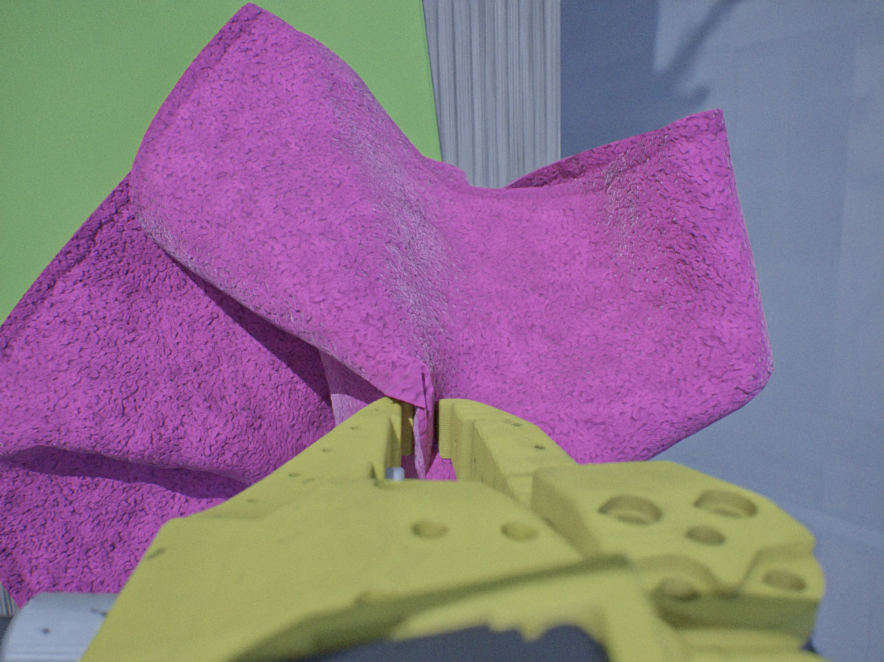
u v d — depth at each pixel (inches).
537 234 7.44
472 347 6.39
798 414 14.58
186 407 6.91
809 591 2.40
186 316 7.17
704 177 5.77
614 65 55.43
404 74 8.46
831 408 61.97
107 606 2.86
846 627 63.55
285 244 5.79
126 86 6.72
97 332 6.63
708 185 5.77
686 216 5.91
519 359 6.44
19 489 6.56
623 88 16.89
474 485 2.96
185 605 2.61
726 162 5.81
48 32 6.30
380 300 5.60
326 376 7.27
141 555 7.30
